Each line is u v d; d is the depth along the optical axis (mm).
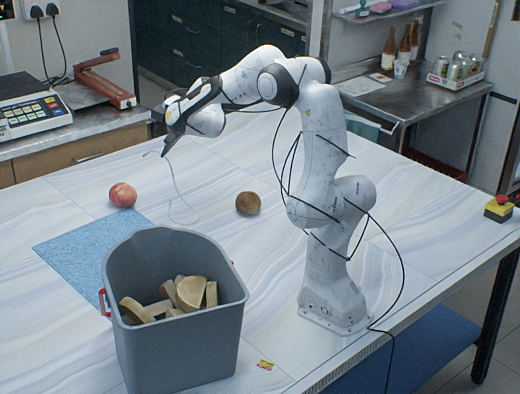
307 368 1716
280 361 1733
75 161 2607
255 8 4043
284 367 1716
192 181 2488
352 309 1823
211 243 1714
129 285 1763
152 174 2521
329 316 1845
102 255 2080
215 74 4614
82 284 1960
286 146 2756
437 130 3608
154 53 5116
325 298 1830
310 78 1709
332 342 1799
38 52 2947
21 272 2004
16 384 1645
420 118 2917
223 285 1693
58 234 2173
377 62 3316
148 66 5242
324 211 1695
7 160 2448
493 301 2560
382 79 3230
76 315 1854
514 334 3023
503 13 3131
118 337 1583
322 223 1714
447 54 3417
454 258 2141
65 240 2140
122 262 1713
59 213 2276
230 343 1602
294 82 1669
